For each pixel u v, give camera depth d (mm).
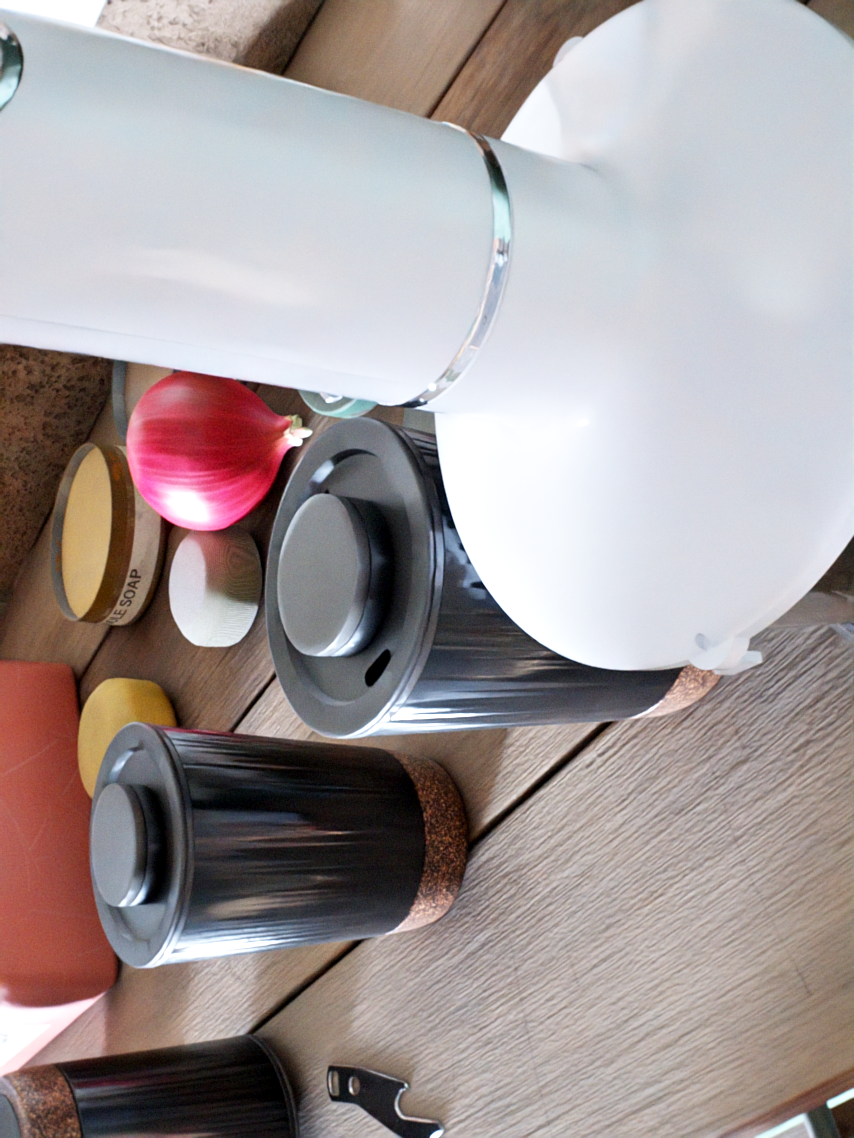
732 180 250
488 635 354
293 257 217
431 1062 530
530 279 240
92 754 751
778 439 242
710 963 413
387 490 366
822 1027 374
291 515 402
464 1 573
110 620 801
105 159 198
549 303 243
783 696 399
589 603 284
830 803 381
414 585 345
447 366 244
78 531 833
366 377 242
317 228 217
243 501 647
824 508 238
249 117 212
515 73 537
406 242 226
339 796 489
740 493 249
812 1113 499
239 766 474
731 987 405
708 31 265
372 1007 568
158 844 464
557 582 291
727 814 413
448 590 343
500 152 244
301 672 393
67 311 209
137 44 210
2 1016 807
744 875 405
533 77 527
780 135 245
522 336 244
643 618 272
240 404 641
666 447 259
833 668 384
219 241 210
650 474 263
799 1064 379
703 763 424
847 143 235
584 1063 456
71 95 195
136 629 812
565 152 289
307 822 476
